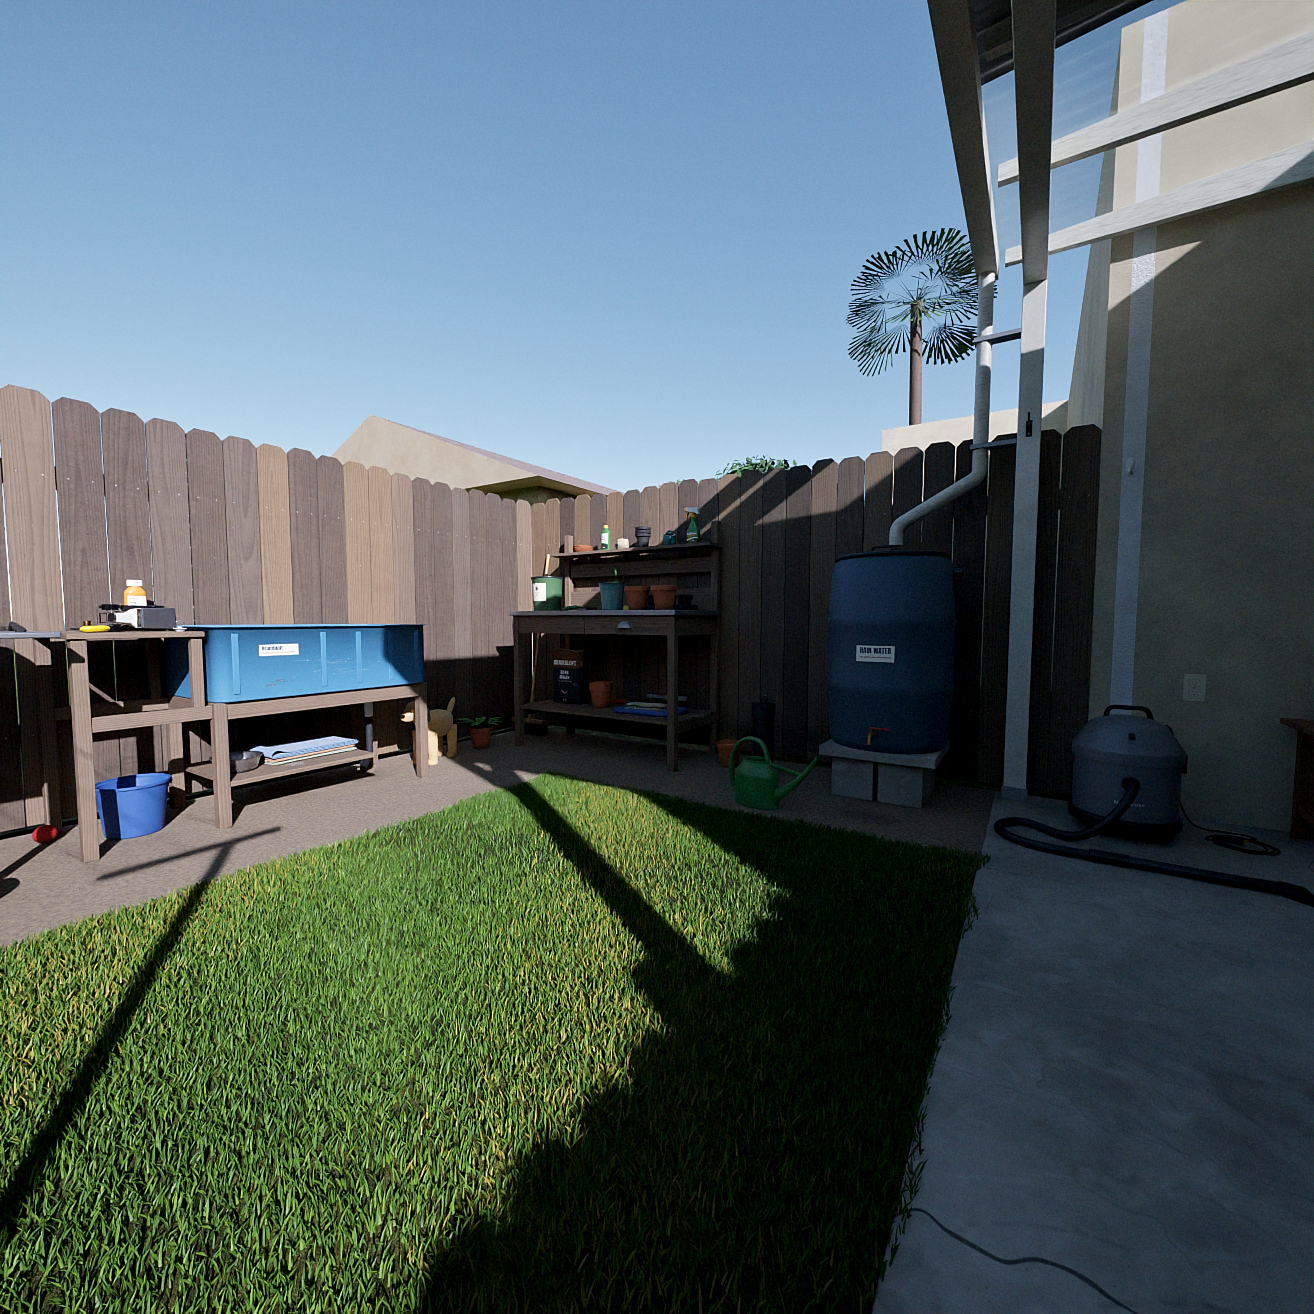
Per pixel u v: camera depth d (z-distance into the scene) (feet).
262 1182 2.786
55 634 5.931
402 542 11.593
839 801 8.777
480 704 13.373
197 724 8.853
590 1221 2.579
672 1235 2.596
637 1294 2.369
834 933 4.986
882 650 8.334
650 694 12.272
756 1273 2.398
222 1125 3.143
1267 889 5.832
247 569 9.339
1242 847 7.031
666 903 5.616
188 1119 3.140
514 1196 2.770
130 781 7.690
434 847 6.874
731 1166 2.923
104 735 7.970
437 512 12.241
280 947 4.782
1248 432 7.573
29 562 7.320
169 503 8.474
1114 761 7.121
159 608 7.364
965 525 9.373
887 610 8.291
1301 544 7.369
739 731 11.718
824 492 10.556
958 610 9.490
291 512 9.857
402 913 5.424
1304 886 6.005
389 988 4.255
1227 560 7.744
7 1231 2.608
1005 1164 2.937
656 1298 2.355
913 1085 3.433
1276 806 7.615
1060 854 6.774
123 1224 2.639
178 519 8.569
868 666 8.462
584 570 13.442
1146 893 5.846
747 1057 3.650
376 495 11.105
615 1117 3.179
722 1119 3.198
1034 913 5.444
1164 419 8.009
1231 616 7.751
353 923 5.245
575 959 4.697
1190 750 8.044
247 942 4.804
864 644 8.482
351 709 10.849
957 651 9.530
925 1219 2.667
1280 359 7.384
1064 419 21.706
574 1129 3.116
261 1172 2.887
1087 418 11.403
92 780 6.545
